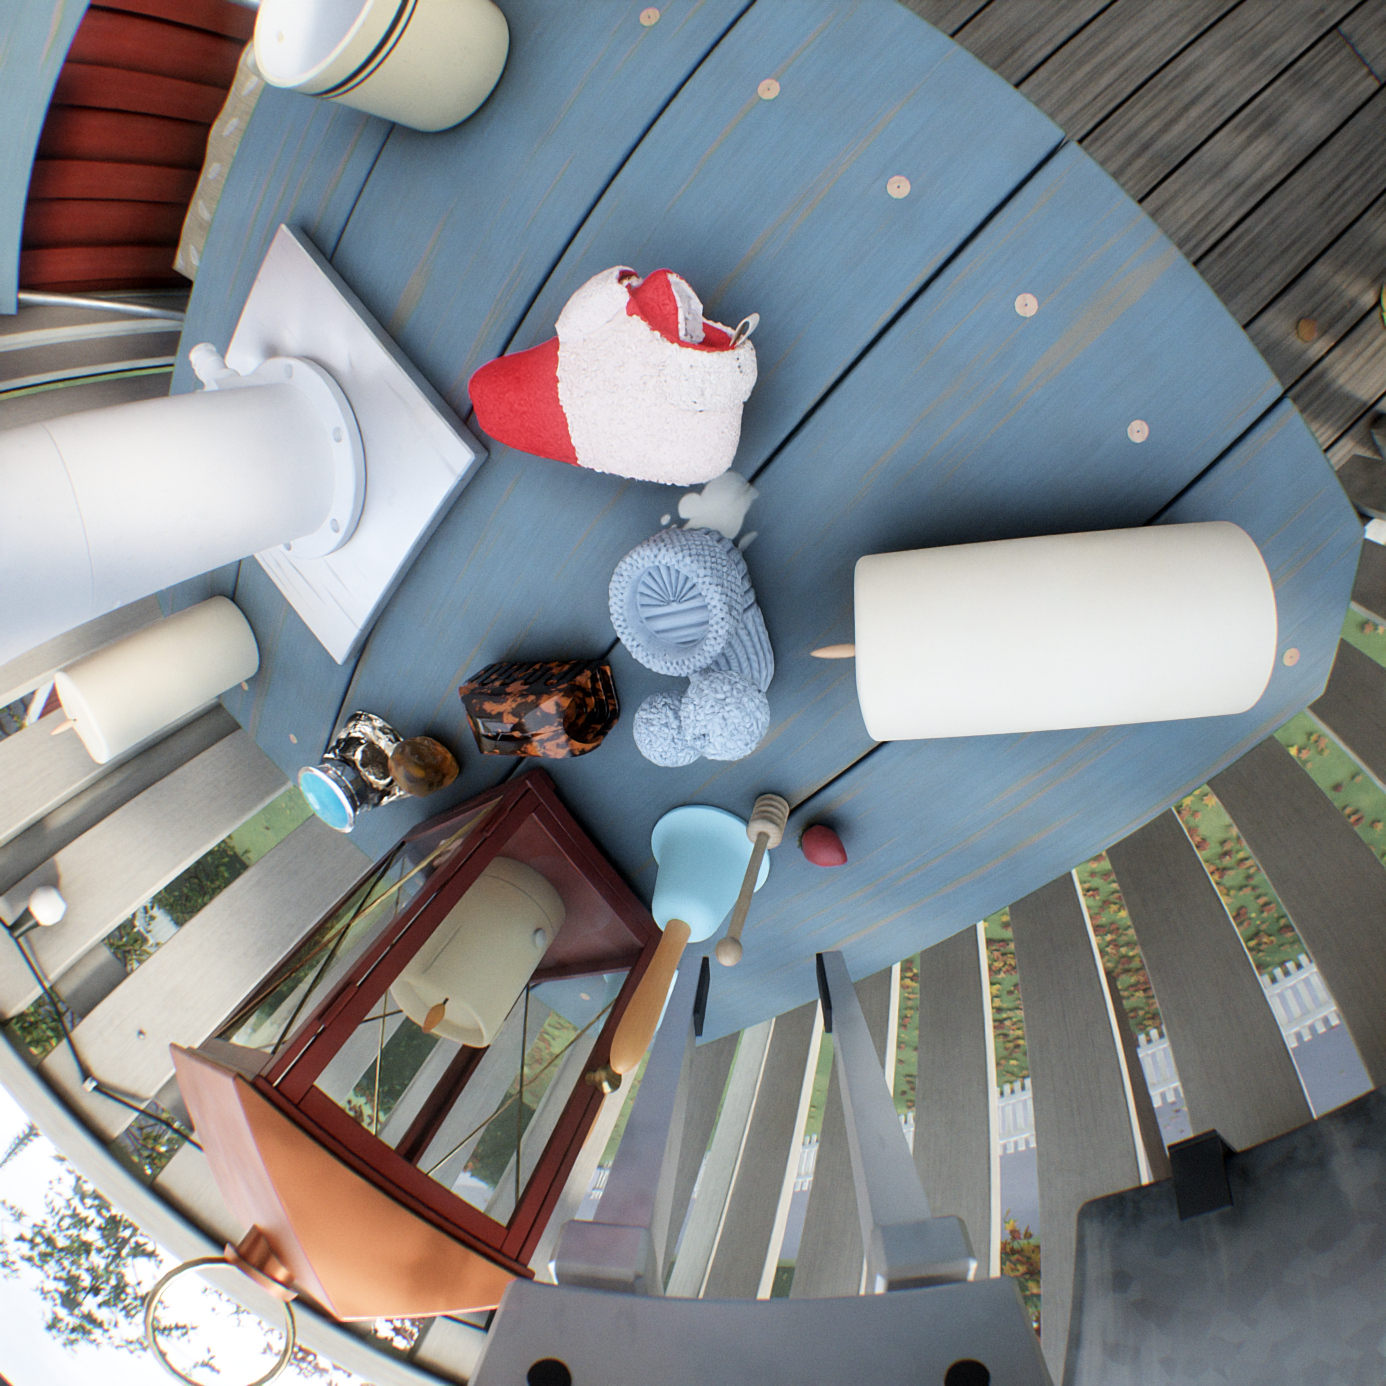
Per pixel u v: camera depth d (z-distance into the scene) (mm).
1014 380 213
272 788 584
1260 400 184
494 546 312
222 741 568
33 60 181
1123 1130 359
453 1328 347
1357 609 501
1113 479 217
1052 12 528
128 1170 260
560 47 192
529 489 292
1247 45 444
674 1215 566
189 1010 391
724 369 195
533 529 301
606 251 232
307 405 273
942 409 226
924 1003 661
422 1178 191
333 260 262
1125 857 581
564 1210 500
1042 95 597
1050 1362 237
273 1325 247
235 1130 156
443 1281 163
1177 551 174
